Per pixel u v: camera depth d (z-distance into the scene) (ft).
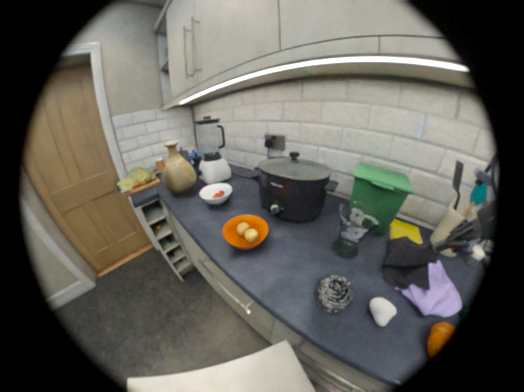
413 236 1.270
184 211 2.000
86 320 1.911
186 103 3.826
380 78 1.216
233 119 3.222
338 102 1.703
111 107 2.508
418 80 0.925
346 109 1.665
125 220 4.071
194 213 1.958
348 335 0.645
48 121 1.593
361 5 0.477
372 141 1.601
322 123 1.988
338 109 1.738
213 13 1.199
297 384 0.457
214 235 1.586
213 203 2.002
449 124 0.863
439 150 1.038
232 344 2.333
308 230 1.613
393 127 1.350
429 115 0.999
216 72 1.625
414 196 1.419
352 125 1.704
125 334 2.033
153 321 2.530
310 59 0.920
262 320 1.468
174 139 4.198
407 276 0.818
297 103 2.102
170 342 2.179
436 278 0.701
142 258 4.281
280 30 0.914
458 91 0.664
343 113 1.716
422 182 1.293
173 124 3.992
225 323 2.766
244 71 1.356
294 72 1.635
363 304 0.810
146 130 3.441
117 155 2.988
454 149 0.904
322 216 1.822
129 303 2.780
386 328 0.607
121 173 3.209
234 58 1.355
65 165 2.242
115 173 3.485
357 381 0.654
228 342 2.368
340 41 0.705
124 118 2.854
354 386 0.477
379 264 1.088
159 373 1.524
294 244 1.444
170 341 2.199
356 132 1.703
